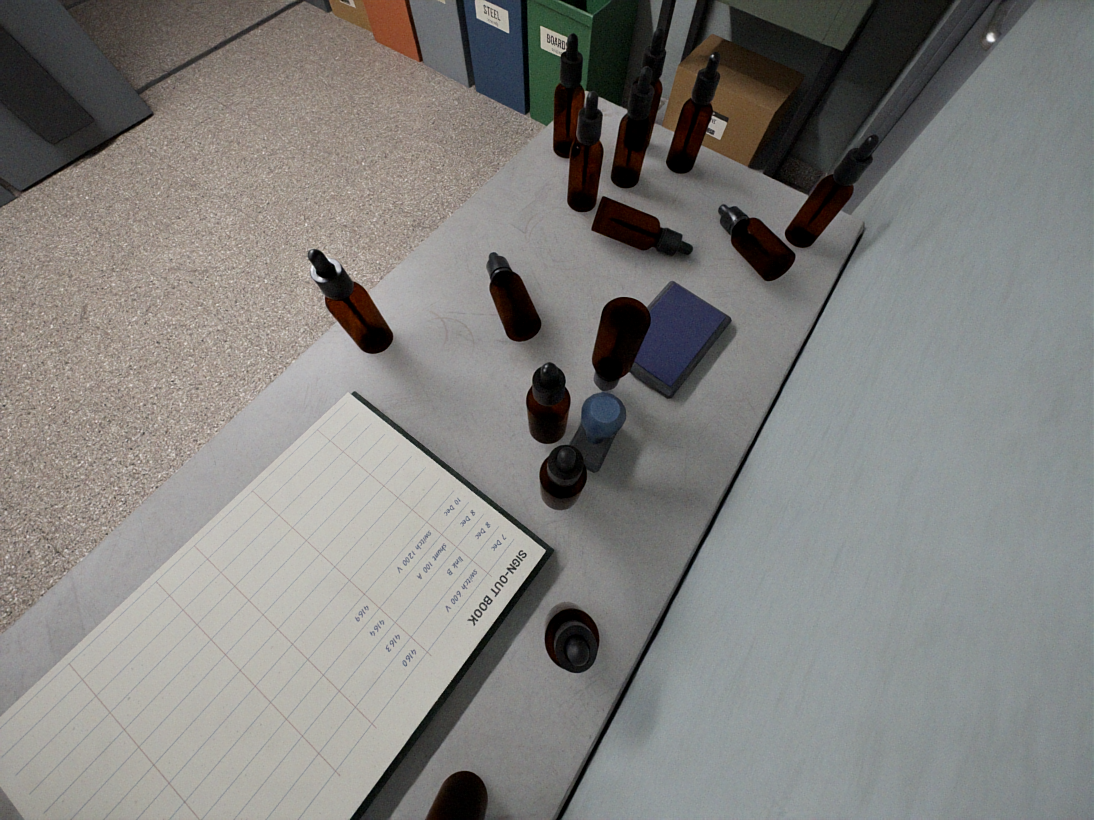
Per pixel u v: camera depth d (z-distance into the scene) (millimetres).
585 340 373
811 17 1111
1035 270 152
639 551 308
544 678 275
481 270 397
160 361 1379
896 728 99
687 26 1609
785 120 1667
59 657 268
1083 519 89
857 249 426
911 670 104
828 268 417
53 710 246
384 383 349
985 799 77
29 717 244
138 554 292
